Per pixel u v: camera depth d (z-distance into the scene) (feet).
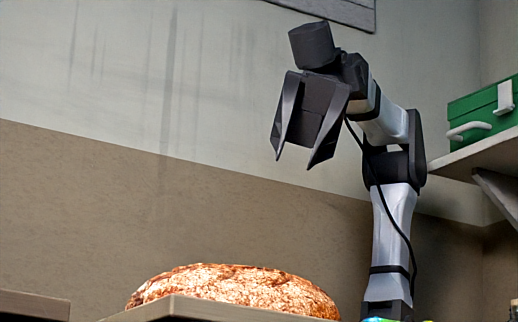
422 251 7.346
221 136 6.839
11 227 6.088
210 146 6.787
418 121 6.750
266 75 7.093
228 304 4.103
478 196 7.677
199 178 6.702
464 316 7.387
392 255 6.486
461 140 6.776
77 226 6.271
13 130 6.222
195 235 6.603
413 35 7.736
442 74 7.778
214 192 6.728
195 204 6.650
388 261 6.475
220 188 6.753
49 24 6.473
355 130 7.317
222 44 6.993
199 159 6.732
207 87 6.872
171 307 3.997
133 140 6.557
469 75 7.894
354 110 6.335
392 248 6.501
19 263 6.062
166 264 6.473
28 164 6.218
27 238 6.117
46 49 6.428
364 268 7.103
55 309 4.159
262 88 7.056
